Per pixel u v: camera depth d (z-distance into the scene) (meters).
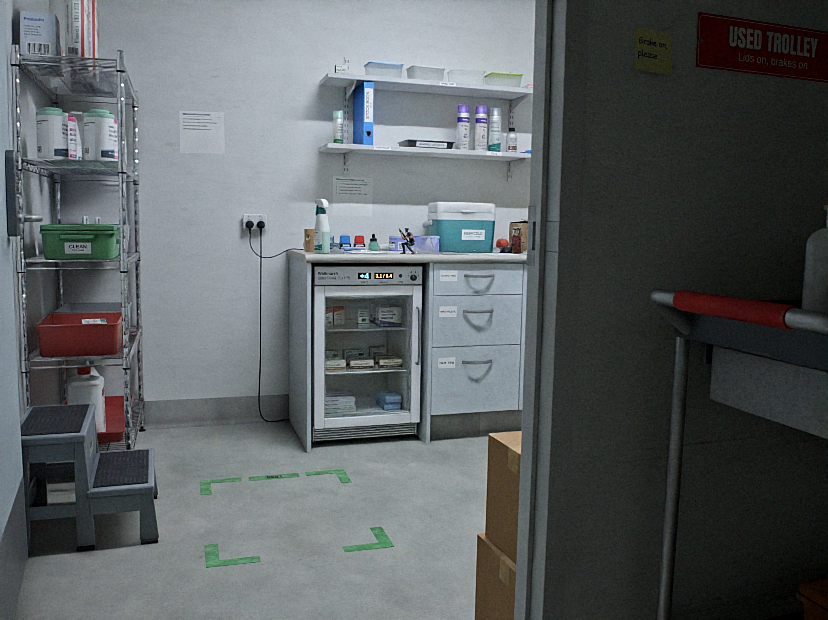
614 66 1.256
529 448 1.344
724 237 1.365
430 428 3.504
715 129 1.333
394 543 2.336
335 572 2.130
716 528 1.437
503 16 3.910
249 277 3.659
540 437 1.325
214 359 3.651
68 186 3.361
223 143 3.549
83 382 2.763
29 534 2.172
